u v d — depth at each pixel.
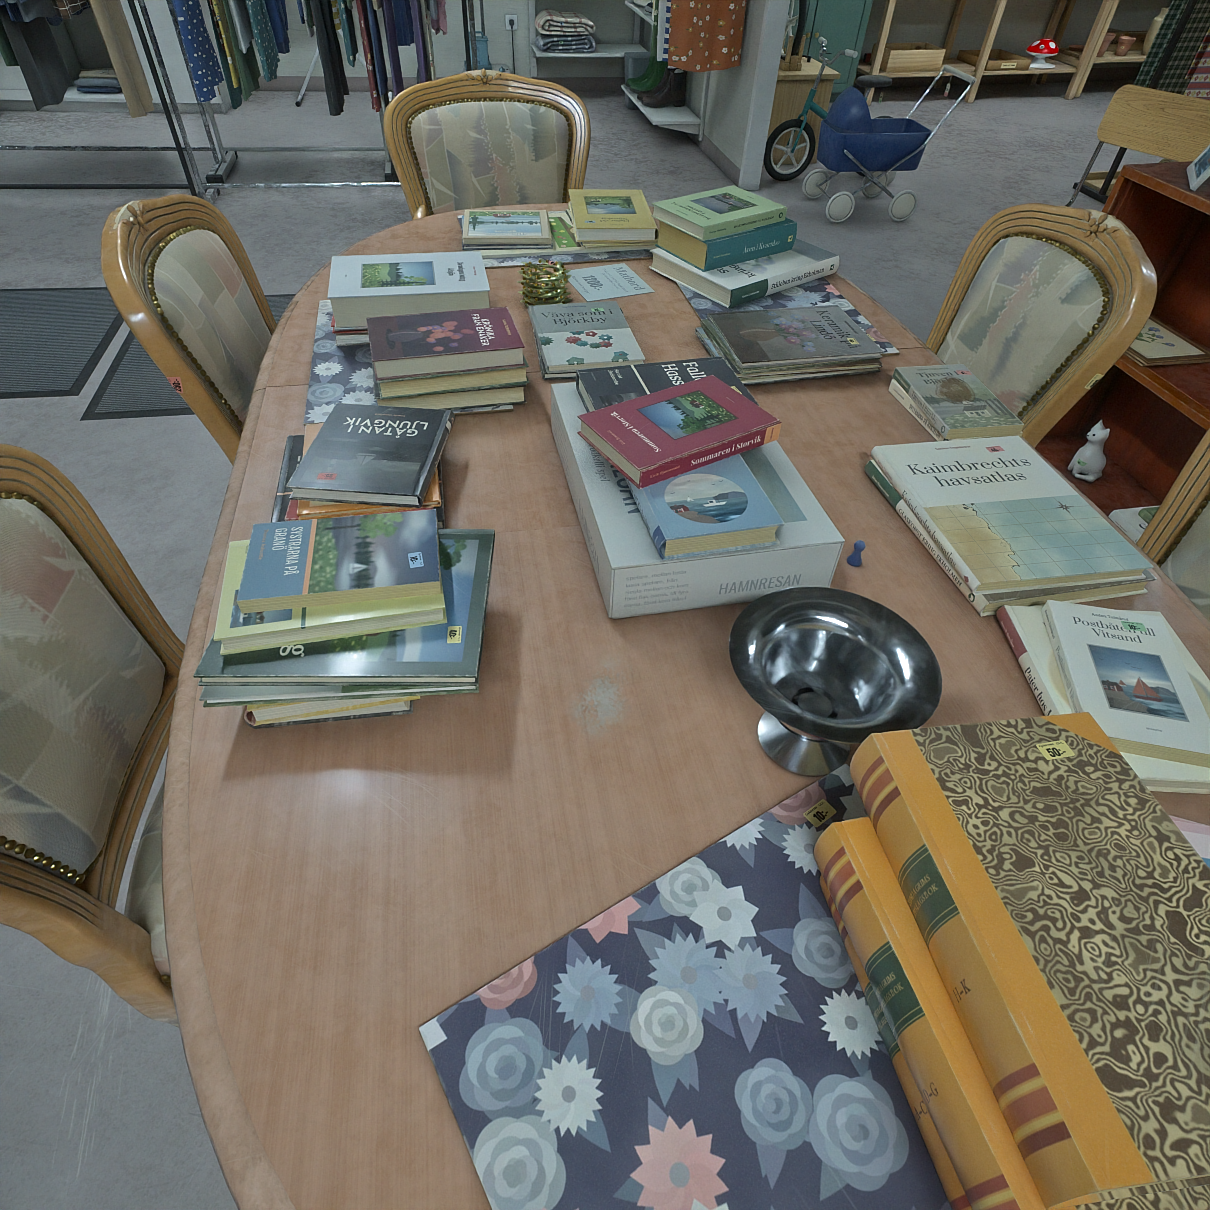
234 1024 0.540
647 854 0.638
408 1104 0.509
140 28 3.359
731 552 0.795
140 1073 1.184
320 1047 0.531
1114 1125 0.371
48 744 0.734
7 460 0.783
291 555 0.729
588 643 0.807
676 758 0.707
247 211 3.887
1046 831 0.480
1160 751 0.693
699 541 0.781
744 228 1.450
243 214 3.854
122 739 0.841
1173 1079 0.385
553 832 0.650
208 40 3.487
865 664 0.686
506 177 1.982
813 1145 0.496
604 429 0.863
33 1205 1.074
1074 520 0.918
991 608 0.852
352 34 3.438
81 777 0.764
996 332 1.372
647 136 5.143
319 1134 0.497
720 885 0.616
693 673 0.782
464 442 1.077
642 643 0.810
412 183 1.946
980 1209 0.415
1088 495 2.180
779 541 0.810
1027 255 1.341
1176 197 1.749
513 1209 0.468
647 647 0.806
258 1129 0.498
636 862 0.633
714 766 0.702
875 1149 0.495
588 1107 0.506
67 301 3.071
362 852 0.633
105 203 3.885
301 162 4.493
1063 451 2.341
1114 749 0.526
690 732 0.729
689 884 0.616
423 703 0.744
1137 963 0.424
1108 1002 0.409
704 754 0.711
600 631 0.820
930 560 0.920
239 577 0.728
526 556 0.905
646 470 0.809
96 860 0.785
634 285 1.481
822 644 0.704
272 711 0.688
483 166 1.959
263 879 0.615
